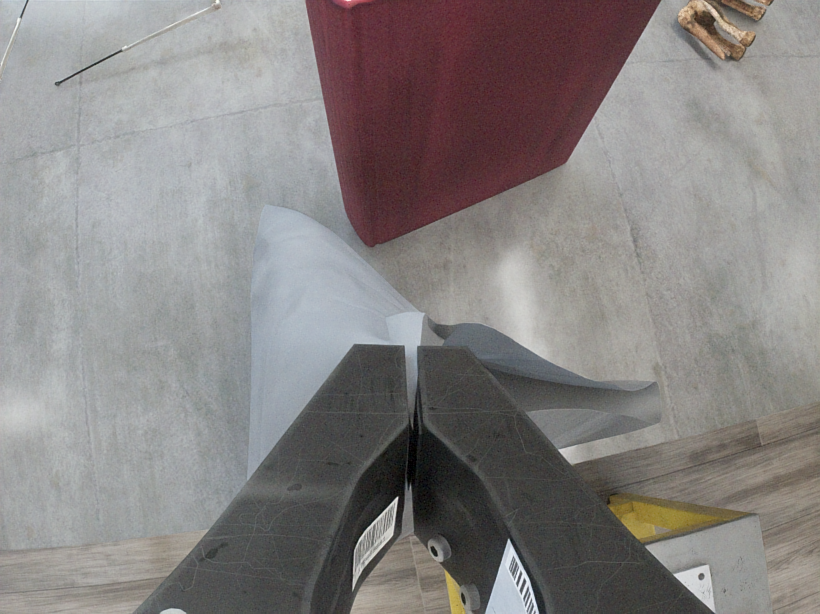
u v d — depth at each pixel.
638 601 0.063
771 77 0.432
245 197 0.390
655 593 0.064
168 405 0.358
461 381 0.098
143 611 0.058
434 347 0.106
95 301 0.370
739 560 0.650
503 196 0.397
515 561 0.071
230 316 0.372
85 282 0.372
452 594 0.944
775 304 0.389
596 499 0.077
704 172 0.408
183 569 0.064
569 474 0.081
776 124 0.422
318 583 0.066
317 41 0.210
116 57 0.411
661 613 0.062
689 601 0.063
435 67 0.219
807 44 0.443
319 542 0.069
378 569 1.075
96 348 0.363
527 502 0.076
